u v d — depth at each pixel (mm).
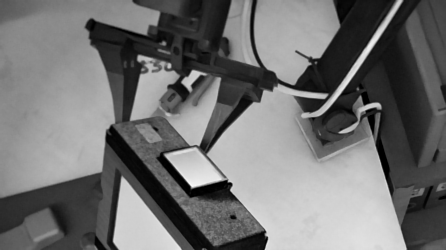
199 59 1079
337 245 1007
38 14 1145
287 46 1111
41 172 1060
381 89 1340
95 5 1146
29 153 1071
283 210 1027
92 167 1060
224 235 518
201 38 584
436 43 1147
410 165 1290
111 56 584
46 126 1084
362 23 836
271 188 1038
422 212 1684
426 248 1781
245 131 1069
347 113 947
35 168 1063
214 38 593
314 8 1130
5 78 1111
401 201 1346
